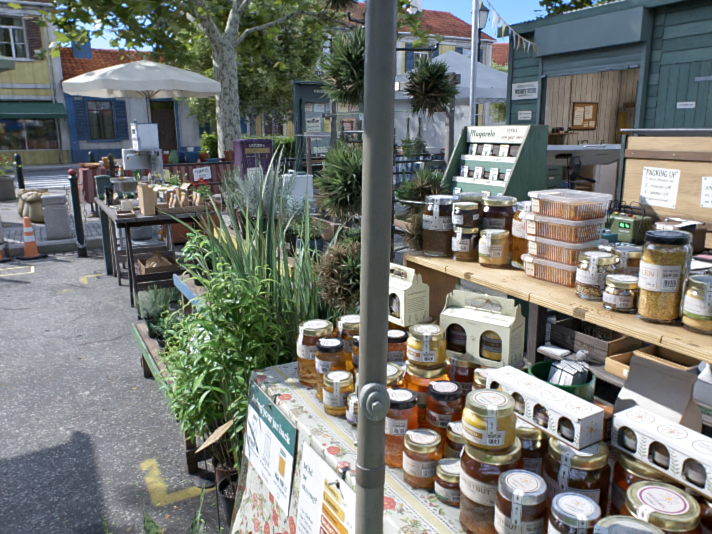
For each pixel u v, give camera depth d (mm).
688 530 712
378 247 730
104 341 3878
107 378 3298
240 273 1694
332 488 1101
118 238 6371
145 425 2767
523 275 1287
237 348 1567
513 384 964
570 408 880
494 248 1341
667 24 6354
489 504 867
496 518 823
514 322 1142
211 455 2384
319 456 1150
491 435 848
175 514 2123
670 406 1054
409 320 1415
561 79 8902
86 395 3089
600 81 9304
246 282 1689
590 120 9351
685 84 6265
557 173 8559
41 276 5645
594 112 9358
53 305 4697
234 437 1847
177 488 2277
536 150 3324
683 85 6285
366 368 762
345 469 1082
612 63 6924
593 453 856
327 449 1153
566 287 1188
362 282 747
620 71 9475
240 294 1771
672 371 1064
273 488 1368
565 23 7289
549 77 7759
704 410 2391
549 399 910
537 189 3387
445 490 971
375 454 783
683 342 881
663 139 3056
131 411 2906
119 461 2468
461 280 1372
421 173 1800
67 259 6380
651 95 6616
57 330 4105
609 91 9445
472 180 3623
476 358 1183
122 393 3107
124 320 4302
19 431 2727
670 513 722
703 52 6061
